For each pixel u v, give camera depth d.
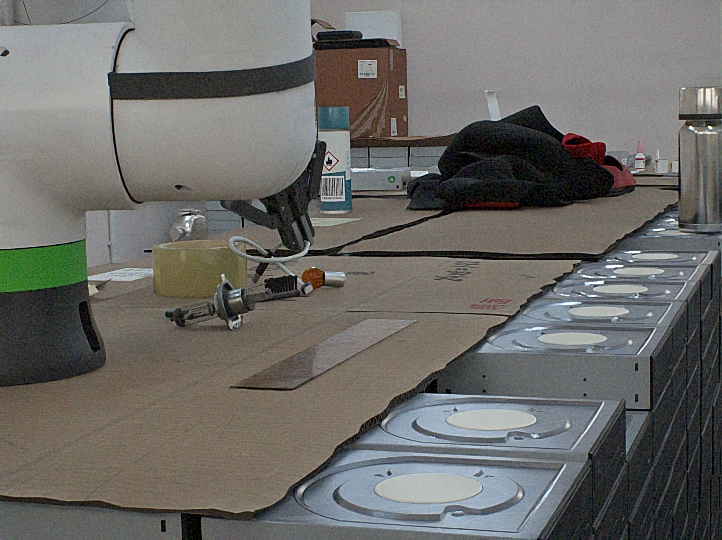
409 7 8.056
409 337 1.159
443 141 5.877
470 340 1.139
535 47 7.868
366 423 0.861
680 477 1.318
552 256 1.710
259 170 0.995
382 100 7.740
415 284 1.491
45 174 0.995
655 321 1.261
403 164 5.968
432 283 1.496
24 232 1.006
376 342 1.134
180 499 0.707
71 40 0.997
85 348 1.044
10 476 0.756
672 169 3.243
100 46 0.989
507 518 0.690
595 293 1.431
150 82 0.968
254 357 1.090
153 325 1.259
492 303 1.339
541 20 7.840
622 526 0.913
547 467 0.781
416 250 1.770
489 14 7.923
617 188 2.586
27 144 0.984
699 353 1.516
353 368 1.034
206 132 0.974
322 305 1.353
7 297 1.005
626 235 1.920
